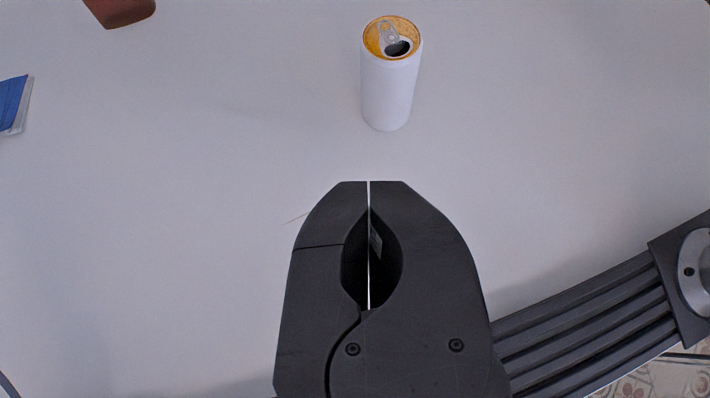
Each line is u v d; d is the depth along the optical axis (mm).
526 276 449
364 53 371
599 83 512
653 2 552
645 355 389
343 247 150
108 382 430
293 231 473
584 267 449
